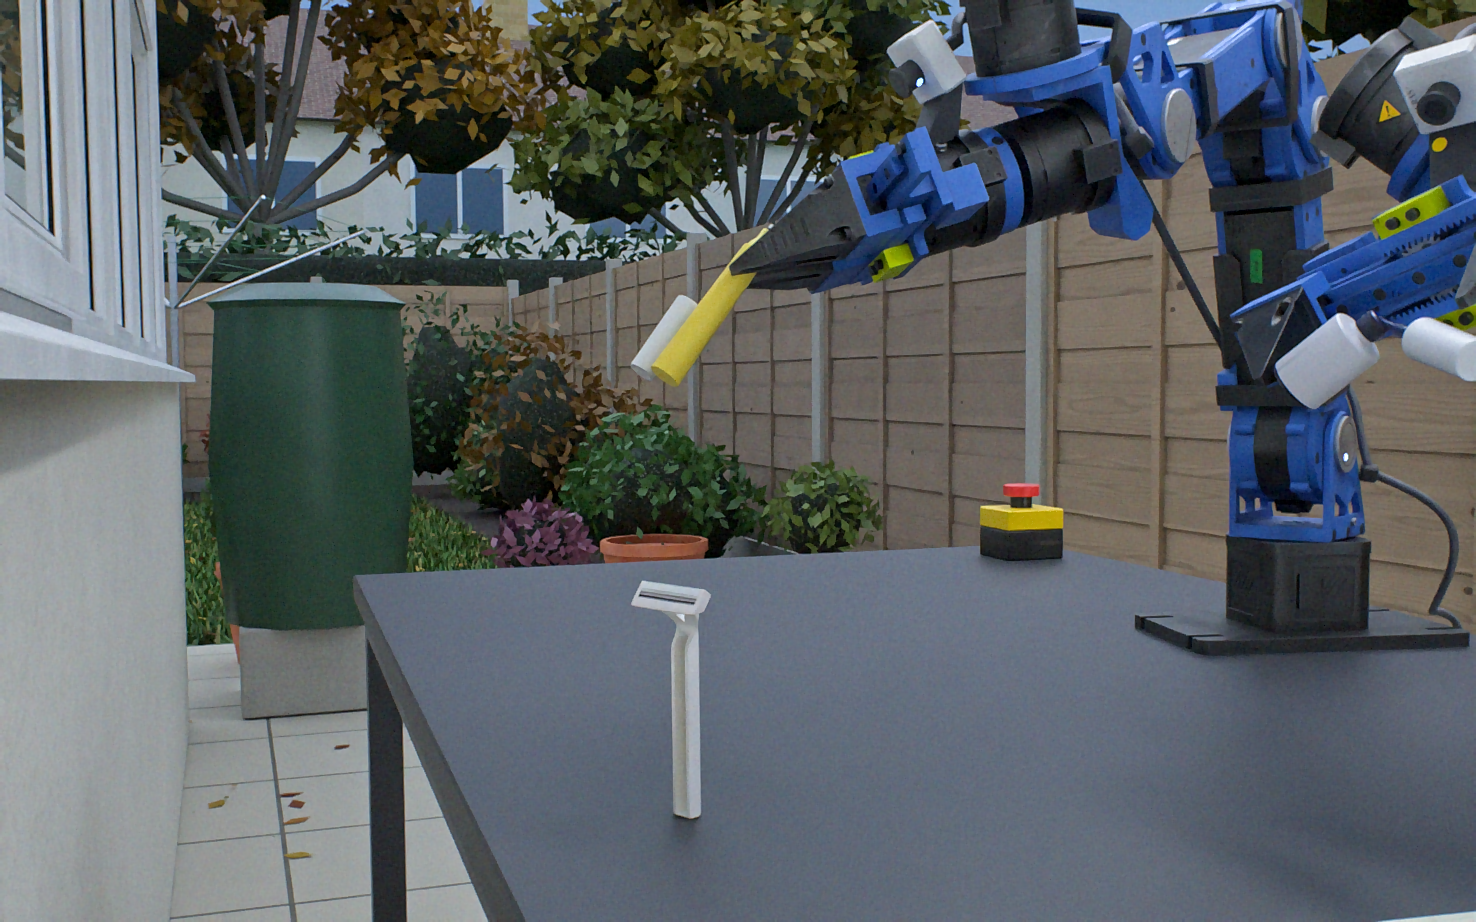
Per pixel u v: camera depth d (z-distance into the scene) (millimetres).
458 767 765
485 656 1071
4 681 813
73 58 1437
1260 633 1082
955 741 811
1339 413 1079
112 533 1595
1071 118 797
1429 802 689
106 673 1468
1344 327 629
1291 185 1020
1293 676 978
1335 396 1063
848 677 986
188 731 4011
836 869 601
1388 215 669
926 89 796
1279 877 588
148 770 2126
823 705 903
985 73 789
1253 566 1108
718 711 889
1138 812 677
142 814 1963
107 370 992
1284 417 1076
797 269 787
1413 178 744
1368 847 624
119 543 1692
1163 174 858
